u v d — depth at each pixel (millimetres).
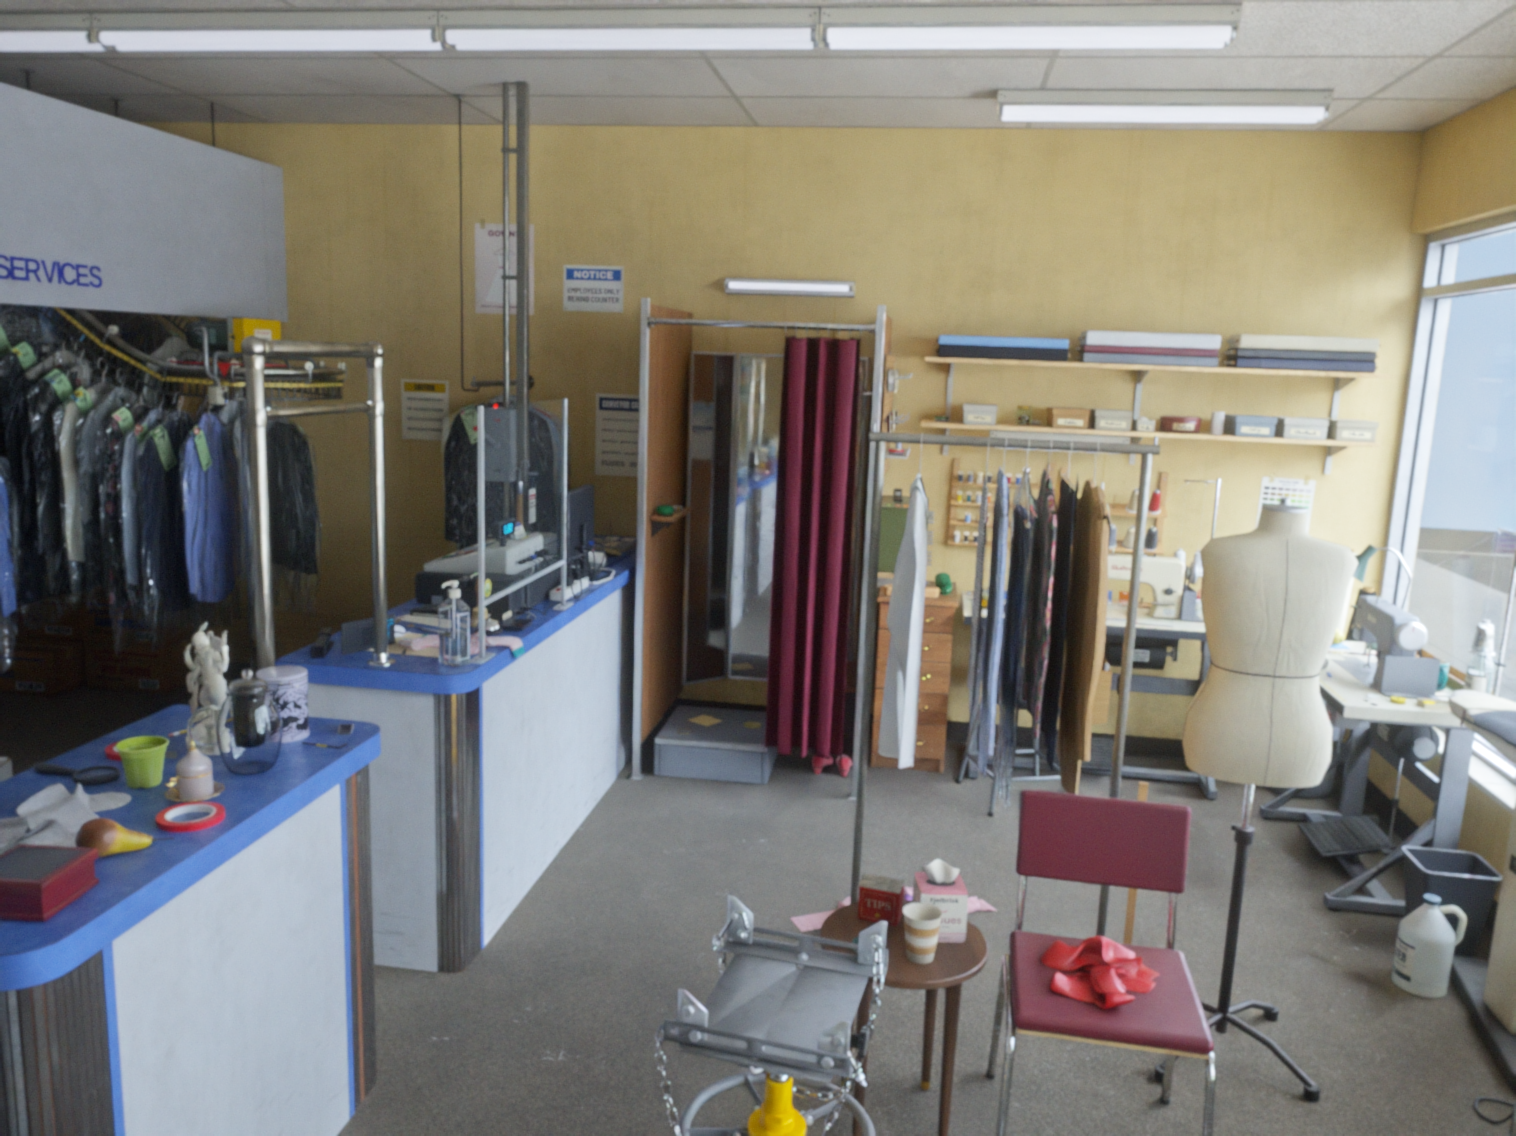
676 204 5389
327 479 5897
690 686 5783
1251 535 2864
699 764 4970
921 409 5375
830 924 2769
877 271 5299
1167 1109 2862
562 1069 2931
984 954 2655
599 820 4502
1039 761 5228
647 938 3605
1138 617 5008
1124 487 5293
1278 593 2805
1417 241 4932
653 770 5066
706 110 4969
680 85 4529
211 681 2457
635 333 5522
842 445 4537
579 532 4554
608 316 5528
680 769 4986
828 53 3978
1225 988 3090
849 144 5224
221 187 5189
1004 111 4396
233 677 6171
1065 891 4039
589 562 4411
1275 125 4846
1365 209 4942
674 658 5537
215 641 2452
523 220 4646
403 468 5822
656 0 3458
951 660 5555
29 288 4136
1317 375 4850
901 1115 2801
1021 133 5103
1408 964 3444
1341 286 5008
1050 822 2785
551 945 3541
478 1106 2775
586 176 5431
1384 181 4912
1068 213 5129
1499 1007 3222
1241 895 3041
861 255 5298
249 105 5227
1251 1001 3195
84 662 5973
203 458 4607
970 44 3471
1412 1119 2858
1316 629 2815
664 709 5389
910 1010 3258
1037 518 3078
